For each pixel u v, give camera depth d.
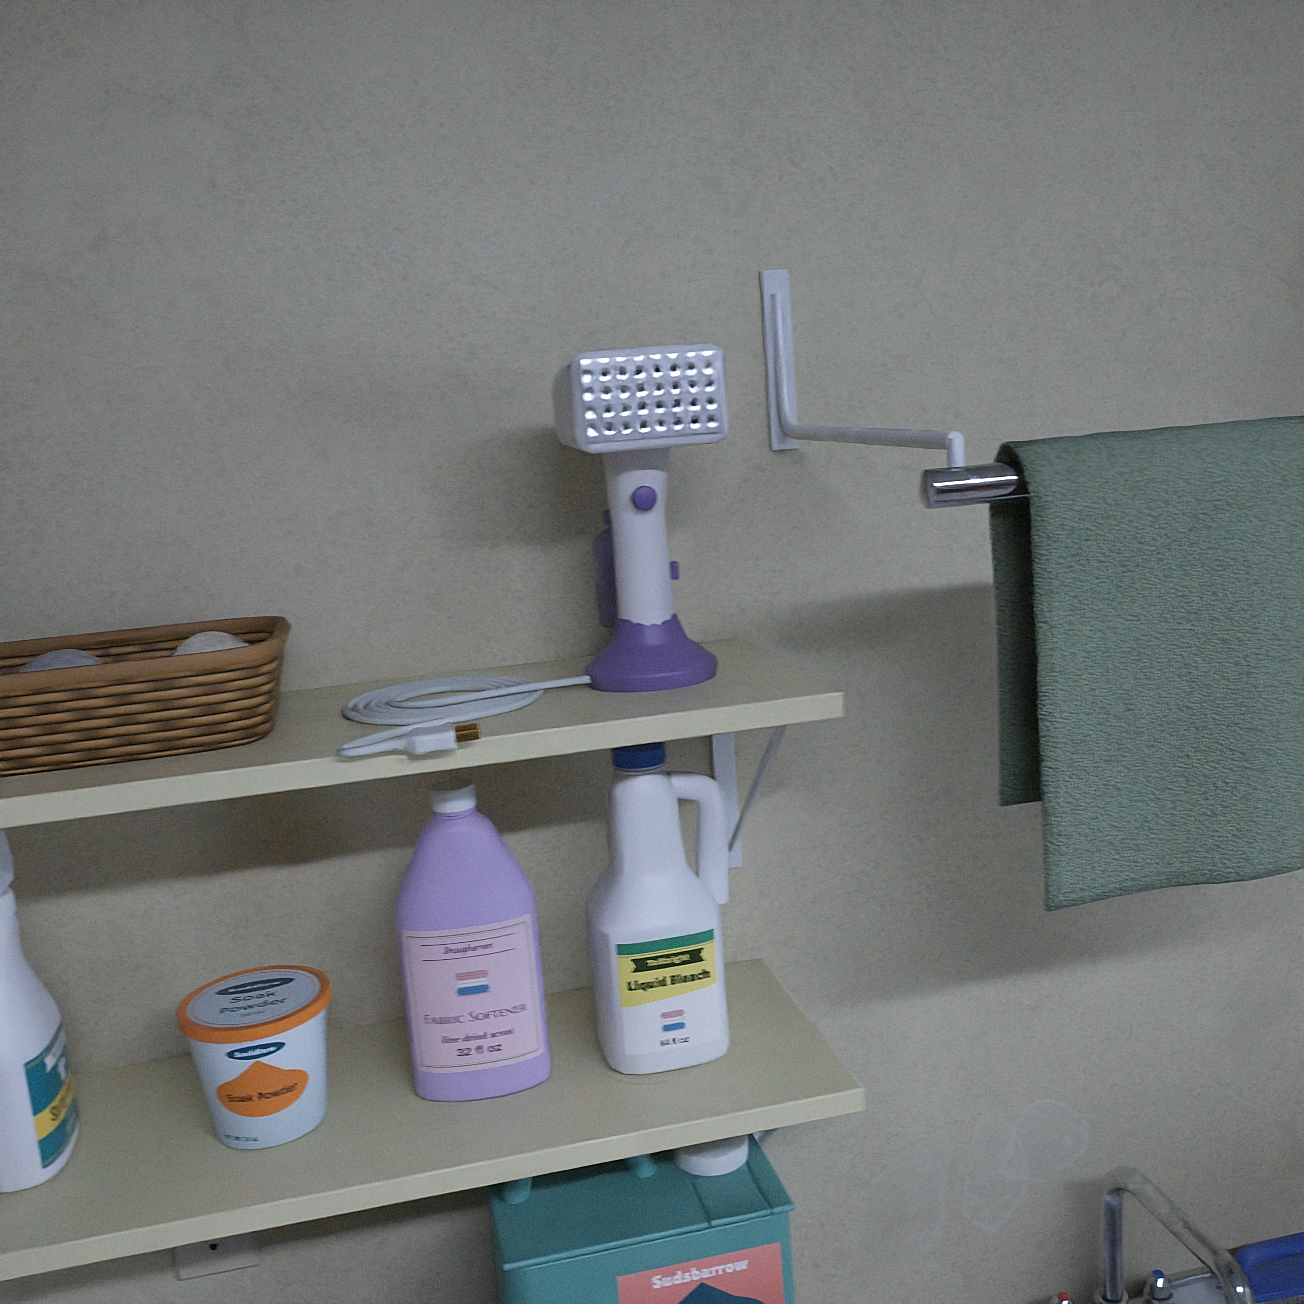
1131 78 1.122
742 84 1.051
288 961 1.088
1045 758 0.807
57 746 0.831
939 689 1.178
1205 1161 1.333
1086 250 1.139
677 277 1.065
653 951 0.964
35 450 0.981
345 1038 1.086
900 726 1.176
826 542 1.131
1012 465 0.793
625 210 1.047
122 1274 1.101
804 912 1.186
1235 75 1.143
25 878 1.030
